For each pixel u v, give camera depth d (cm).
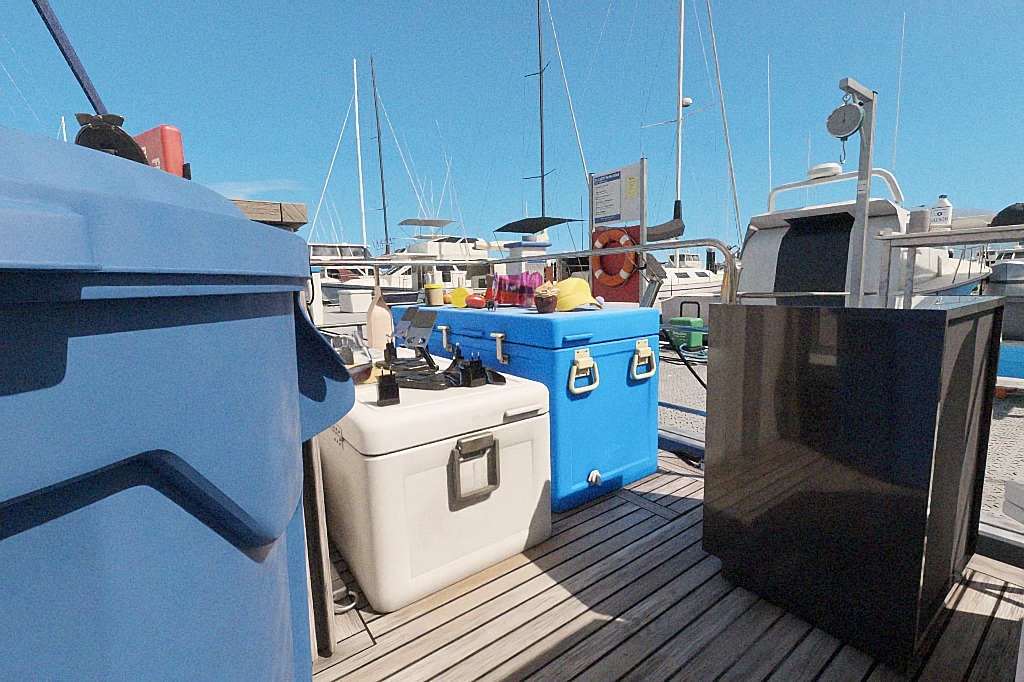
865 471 76.2
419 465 94.2
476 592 99.9
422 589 97.3
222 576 23.9
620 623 89.6
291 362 30.7
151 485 19.5
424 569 97.7
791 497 86.4
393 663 81.8
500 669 79.8
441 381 113.5
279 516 27.3
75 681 16.9
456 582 103.4
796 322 82.6
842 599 81.0
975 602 92.4
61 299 14.0
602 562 109.1
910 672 76.8
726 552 98.8
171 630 20.6
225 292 20.2
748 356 90.5
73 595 16.7
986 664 77.9
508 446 108.1
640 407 149.7
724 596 96.3
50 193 13.5
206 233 18.8
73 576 16.7
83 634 17.1
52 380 14.6
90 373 15.7
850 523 78.8
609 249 180.2
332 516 118.5
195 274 18.5
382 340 169.1
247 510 23.7
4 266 11.3
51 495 15.9
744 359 91.2
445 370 129.8
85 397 15.5
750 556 94.4
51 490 15.1
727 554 98.7
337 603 97.7
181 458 19.3
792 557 87.4
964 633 84.7
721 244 142.9
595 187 505.6
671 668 79.0
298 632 39.0
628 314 141.2
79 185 16.6
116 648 18.2
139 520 19.0
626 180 470.5
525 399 109.4
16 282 13.0
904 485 72.0
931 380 68.1
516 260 230.4
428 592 98.4
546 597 97.6
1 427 13.5
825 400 80.0
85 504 17.0
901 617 74.1
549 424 116.9
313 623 80.3
